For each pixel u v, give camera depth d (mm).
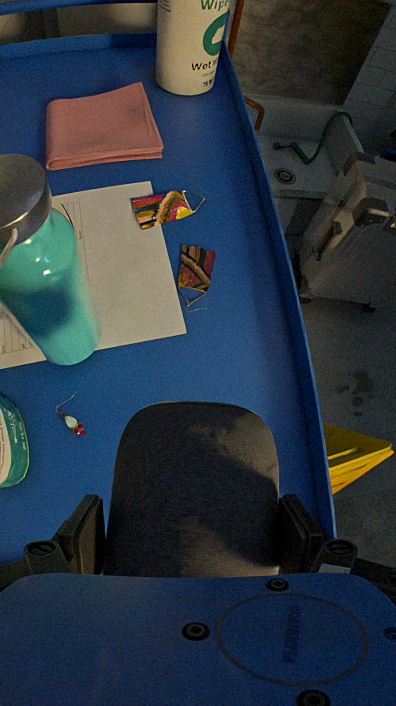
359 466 661
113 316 392
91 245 414
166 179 455
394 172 919
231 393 381
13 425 311
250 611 71
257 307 413
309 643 59
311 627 64
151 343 388
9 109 477
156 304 401
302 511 135
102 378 372
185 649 58
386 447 653
